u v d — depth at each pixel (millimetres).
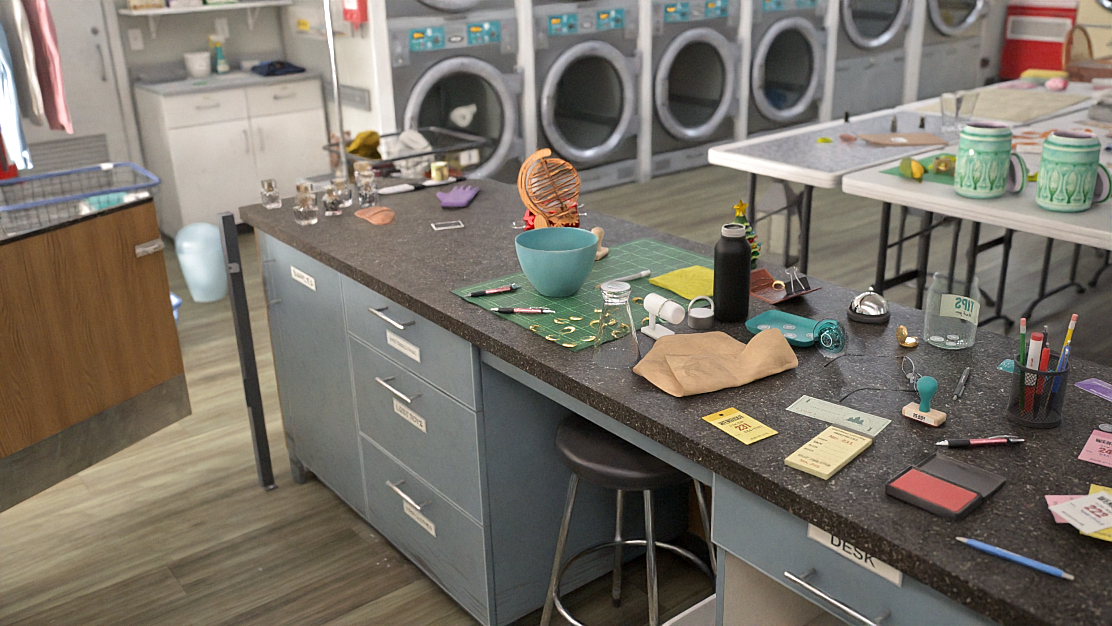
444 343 2226
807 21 7528
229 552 2915
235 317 3038
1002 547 1289
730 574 1687
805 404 1681
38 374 2922
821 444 1535
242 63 6083
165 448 3517
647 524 2086
